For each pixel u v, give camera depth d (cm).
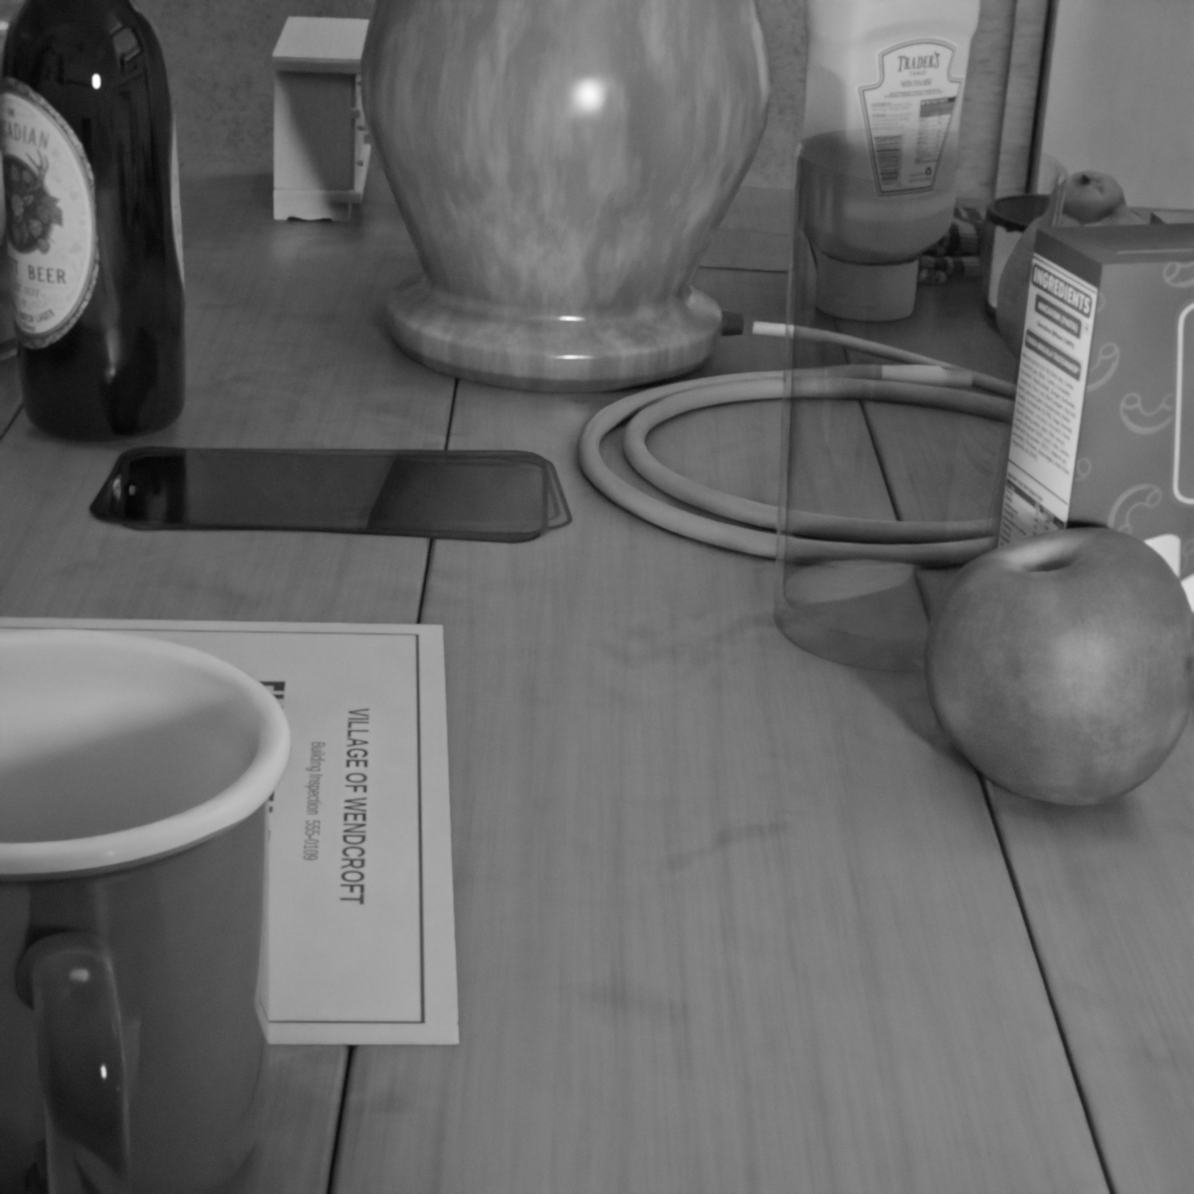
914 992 54.2
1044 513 66.2
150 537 76.4
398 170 90.7
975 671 60.6
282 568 74.7
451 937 55.2
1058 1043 52.7
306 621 71.1
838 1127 49.4
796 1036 52.4
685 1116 49.5
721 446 86.9
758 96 90.3
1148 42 227.5
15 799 48.8
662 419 88.5
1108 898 58.5
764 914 57.0
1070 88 229.2
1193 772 65.0
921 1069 51.5
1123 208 92.8
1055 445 65.4
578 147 86.5
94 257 80.6
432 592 73.5
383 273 105.2
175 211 82.4
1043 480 66.1
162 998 43.0
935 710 62.8
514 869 58.4
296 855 58.3
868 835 60.8
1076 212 92.9
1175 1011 54.0
